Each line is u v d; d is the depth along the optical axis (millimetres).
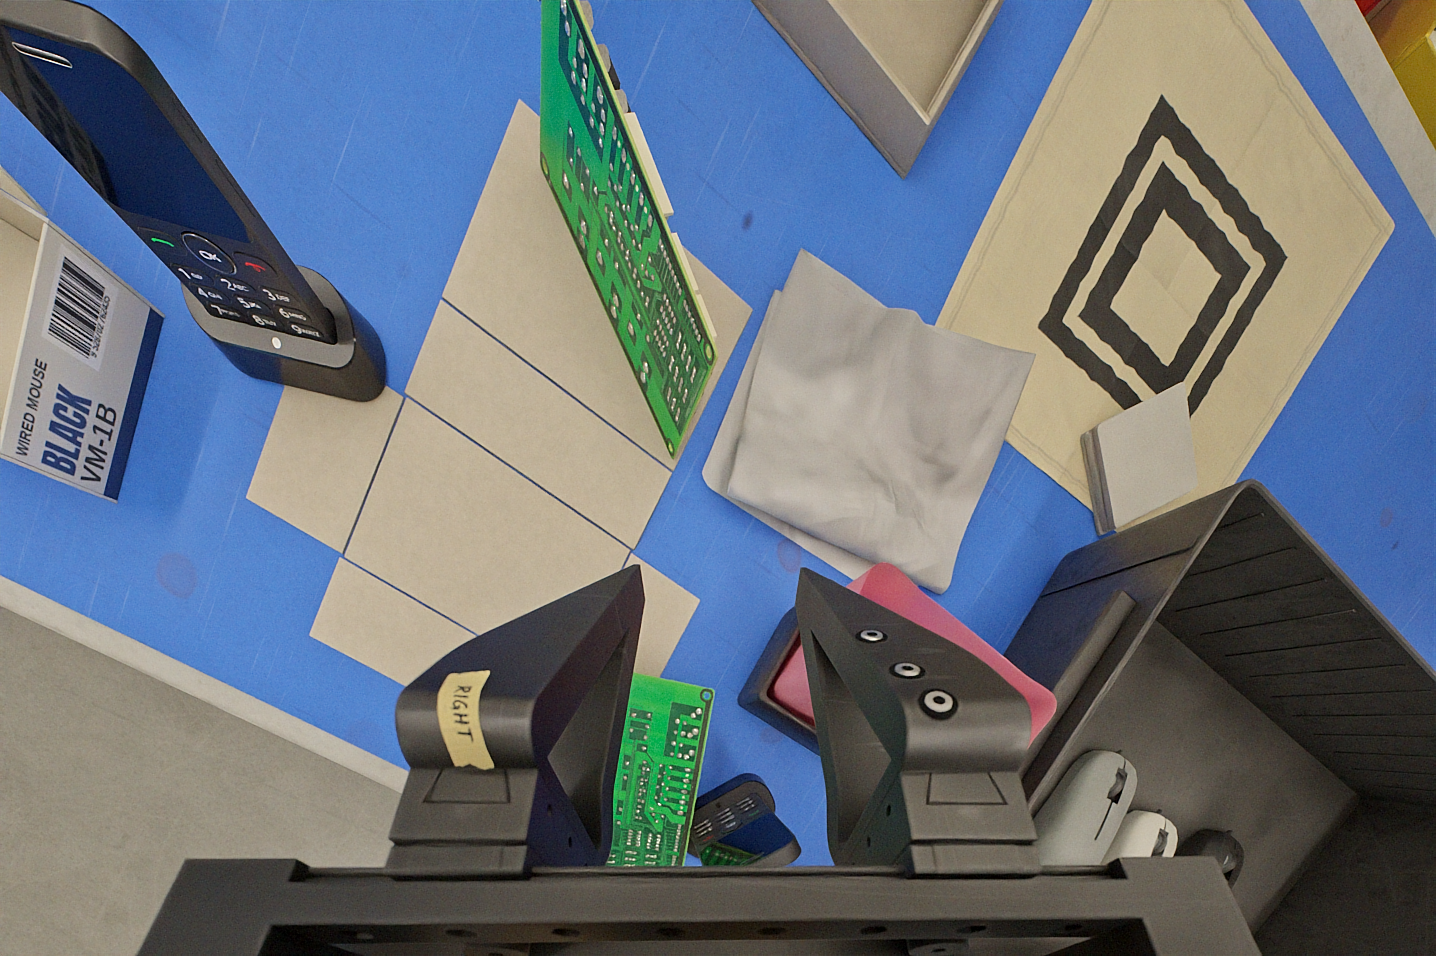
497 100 260
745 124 278
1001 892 70
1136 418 339
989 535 362
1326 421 377
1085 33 290
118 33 158
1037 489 358
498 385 292
